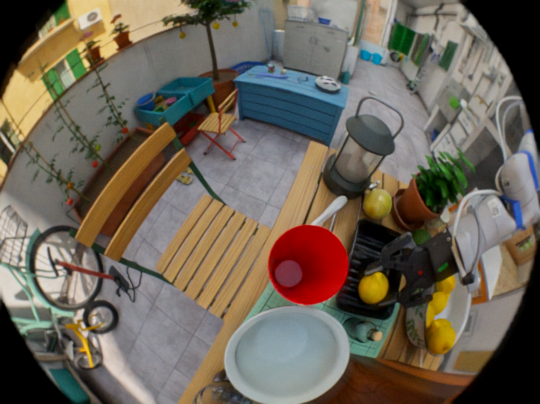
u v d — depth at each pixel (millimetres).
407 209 301
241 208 1159
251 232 617
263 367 187
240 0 994
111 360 512
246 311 266
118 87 813
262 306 269
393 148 240
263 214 1137
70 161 679
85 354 344
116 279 833
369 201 318
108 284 842
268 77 1223
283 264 303
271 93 1222
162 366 602
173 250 579
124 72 781
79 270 526
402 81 2993
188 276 535
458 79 961
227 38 1501
